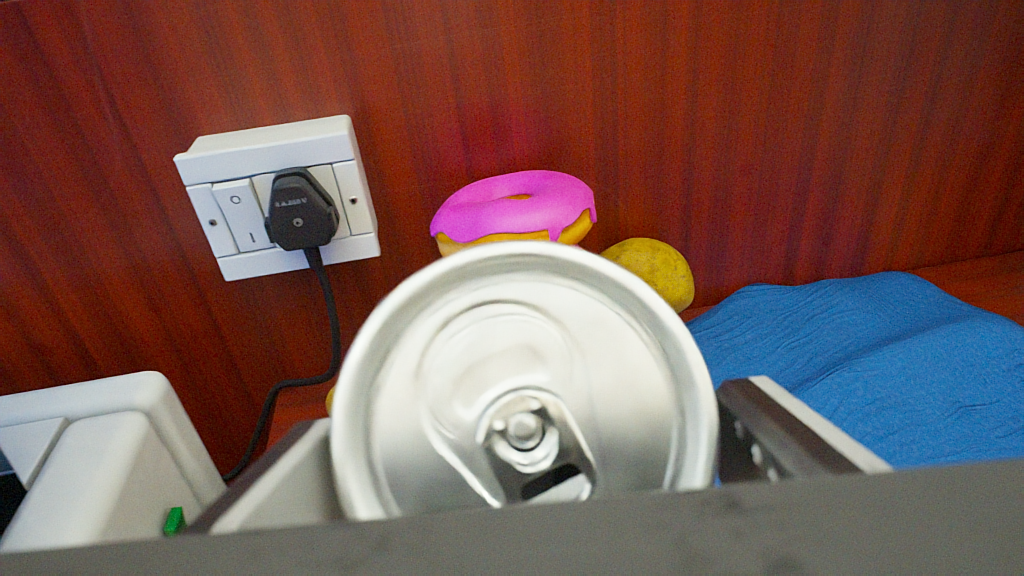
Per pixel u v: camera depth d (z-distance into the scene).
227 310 0.478
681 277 0.465
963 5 0.437
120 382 0.391
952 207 0.528
